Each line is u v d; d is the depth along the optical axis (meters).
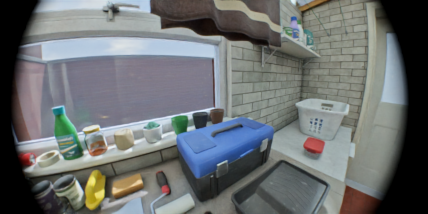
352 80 0.874
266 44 0.374
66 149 0.295
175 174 0.463
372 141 0.854
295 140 0.768
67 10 0.276
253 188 0.352
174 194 0.367
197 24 0.256
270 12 0.325
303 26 1.184
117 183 0.361
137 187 0.369
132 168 0.474
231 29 0.253
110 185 0.375
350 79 0.888
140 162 0.491
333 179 0.344
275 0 0.329
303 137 0.794
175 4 0.185
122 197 0.333
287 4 0.936
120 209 0.282
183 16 0.193
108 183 0.383
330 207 0.248
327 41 1.008
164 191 0.352
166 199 0.346
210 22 0.272
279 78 1.005
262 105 0.919
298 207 0.259
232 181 0.397
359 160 0.960
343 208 0.758
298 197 0.287
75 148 0.315
